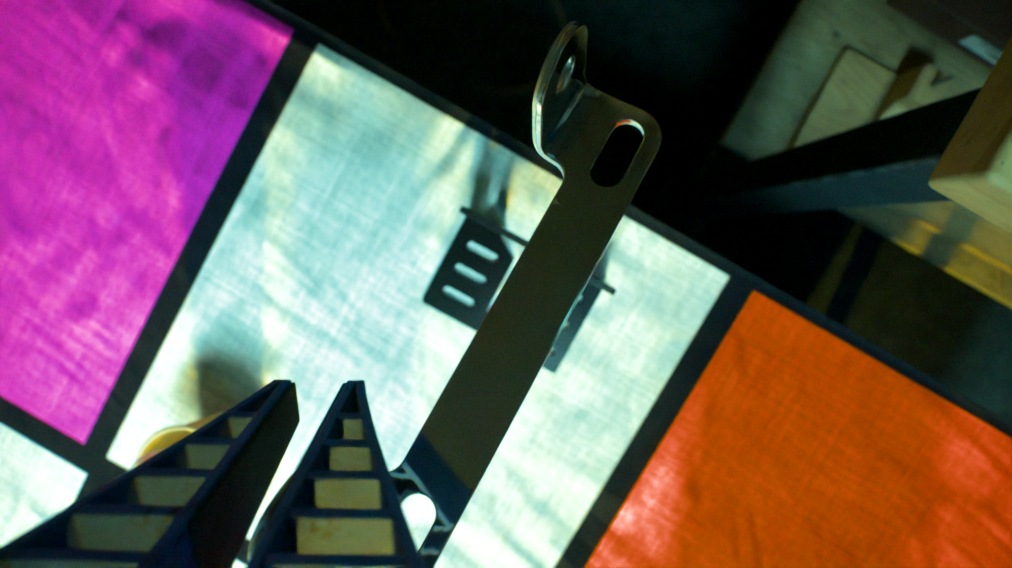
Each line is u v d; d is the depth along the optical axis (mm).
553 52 157
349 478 112
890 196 442
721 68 1098
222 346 450
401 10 1112
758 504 443
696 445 441
